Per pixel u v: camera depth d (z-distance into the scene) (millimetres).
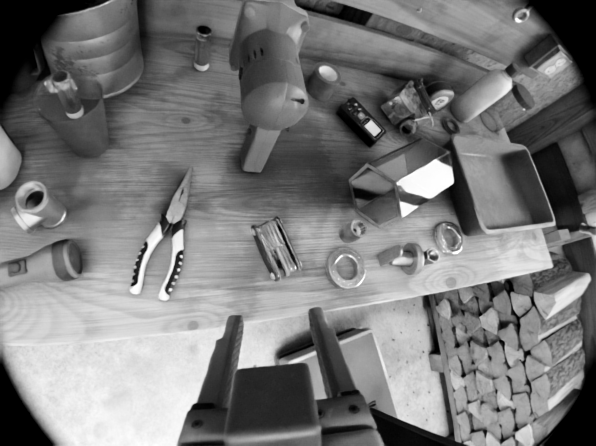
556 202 1211
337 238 494
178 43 502
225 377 155
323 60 613
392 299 496
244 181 465
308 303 441
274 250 431
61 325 320
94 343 995
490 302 1152
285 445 84
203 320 382
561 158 1172
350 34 553
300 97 341
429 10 507
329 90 552
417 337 1488
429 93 640
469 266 586
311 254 467
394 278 510
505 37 574
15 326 297
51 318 317
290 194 487
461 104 703
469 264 588
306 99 350
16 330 296
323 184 517
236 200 450
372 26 567
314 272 460
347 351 1079
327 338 186
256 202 461
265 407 94
